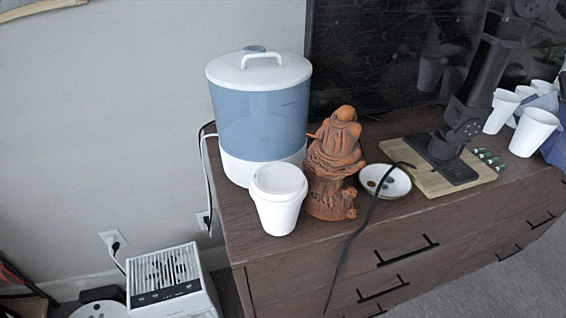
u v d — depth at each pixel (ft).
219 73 1.406
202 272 2.793
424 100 2.431
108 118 2.253
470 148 2.308
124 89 2.148
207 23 2.037
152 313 2.542
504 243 3.299
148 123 2.405
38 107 1.988
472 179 1.883
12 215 2.505
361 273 2.184
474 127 1.772
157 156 2.653
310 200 1.647
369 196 1.854
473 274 4.196
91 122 2.223
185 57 2.148
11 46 1.647
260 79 1.349
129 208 2.959
